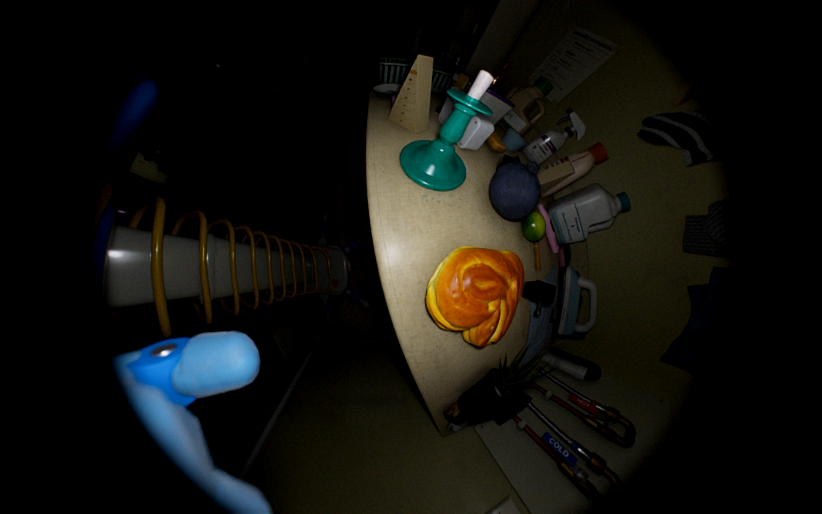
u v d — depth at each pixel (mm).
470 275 116
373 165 161
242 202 644
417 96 112
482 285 118
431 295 126
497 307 115
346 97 1129
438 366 136
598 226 116
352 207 1040
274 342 312
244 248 151
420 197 167
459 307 109
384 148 169
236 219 546
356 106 1250
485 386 102
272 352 281
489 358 154
